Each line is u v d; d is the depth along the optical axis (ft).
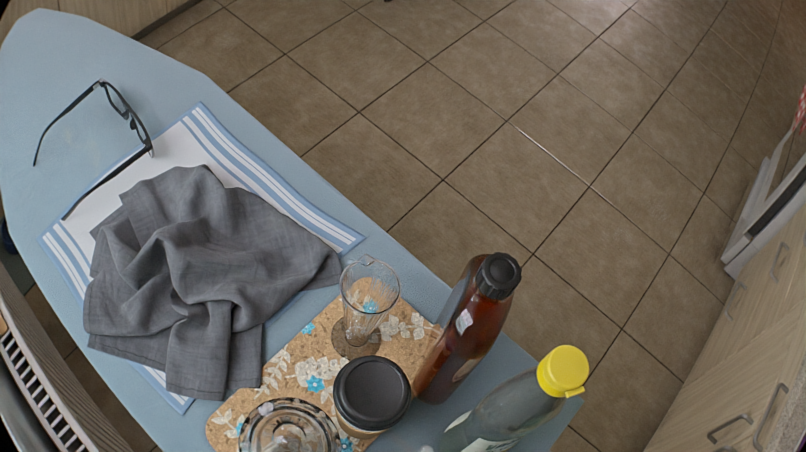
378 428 1.667
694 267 6.144
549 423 2.096
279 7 6.990
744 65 8.289
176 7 6.290
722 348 4.702
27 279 4.786
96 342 1.939
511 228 5.981
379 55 6.832
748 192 6.882
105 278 2.026
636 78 7.462
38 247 2.064
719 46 8.357
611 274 5.917
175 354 1.931
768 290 4.466
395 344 2.140
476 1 7.622
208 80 2.606
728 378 4.045
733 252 5.865
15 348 2.622
